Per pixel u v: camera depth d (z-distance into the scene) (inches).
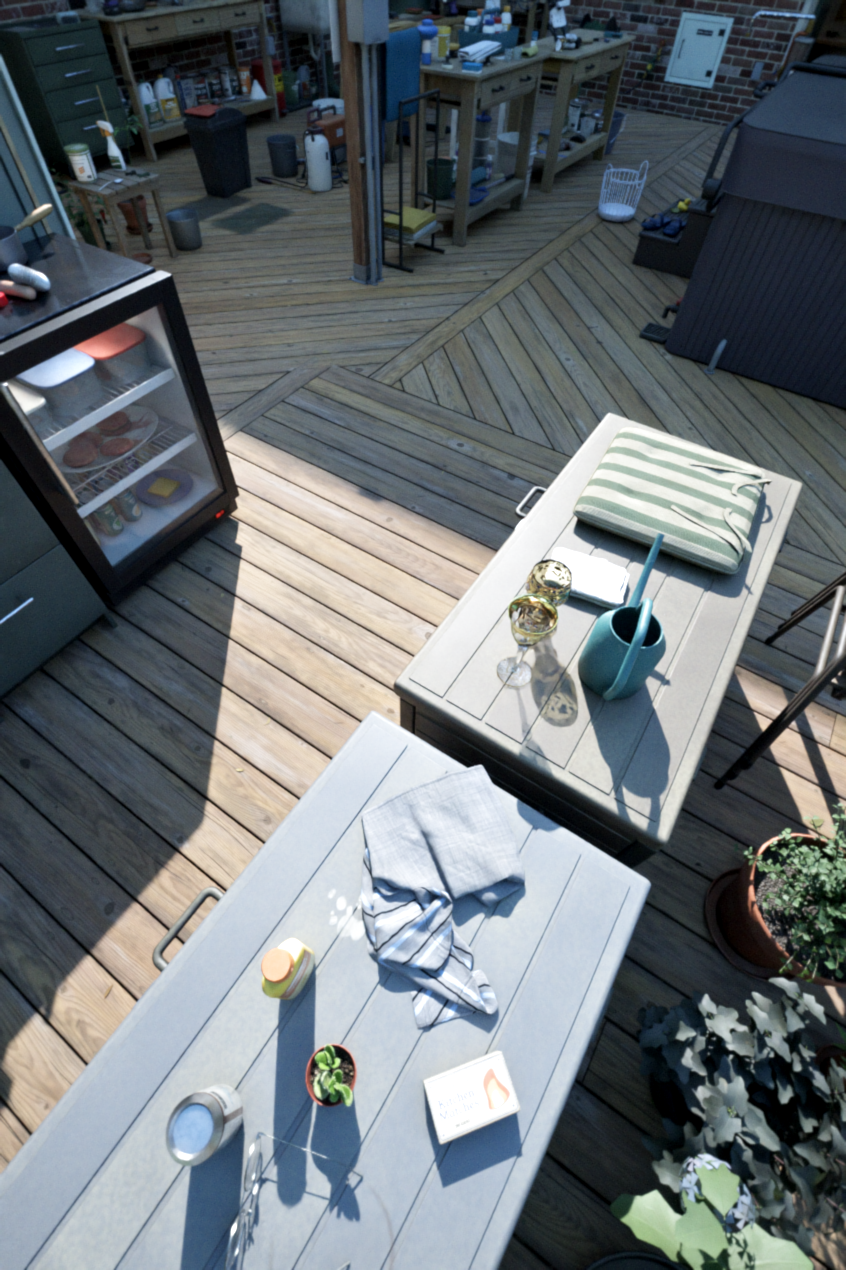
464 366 111.92
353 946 32.19
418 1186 26.27
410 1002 30.64
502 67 123.96
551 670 43.36
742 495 52.28
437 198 144.79
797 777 62.51
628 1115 45.26
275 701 67.20
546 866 34.92
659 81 227.56
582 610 46.85
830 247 90.43
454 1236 25.28
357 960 31.78
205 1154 23.45
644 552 50.89
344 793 37.46
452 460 94.36
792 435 100.41
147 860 56.37
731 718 66.76
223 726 65.18
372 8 94.79
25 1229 25.09
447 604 76.25
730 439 99.20
